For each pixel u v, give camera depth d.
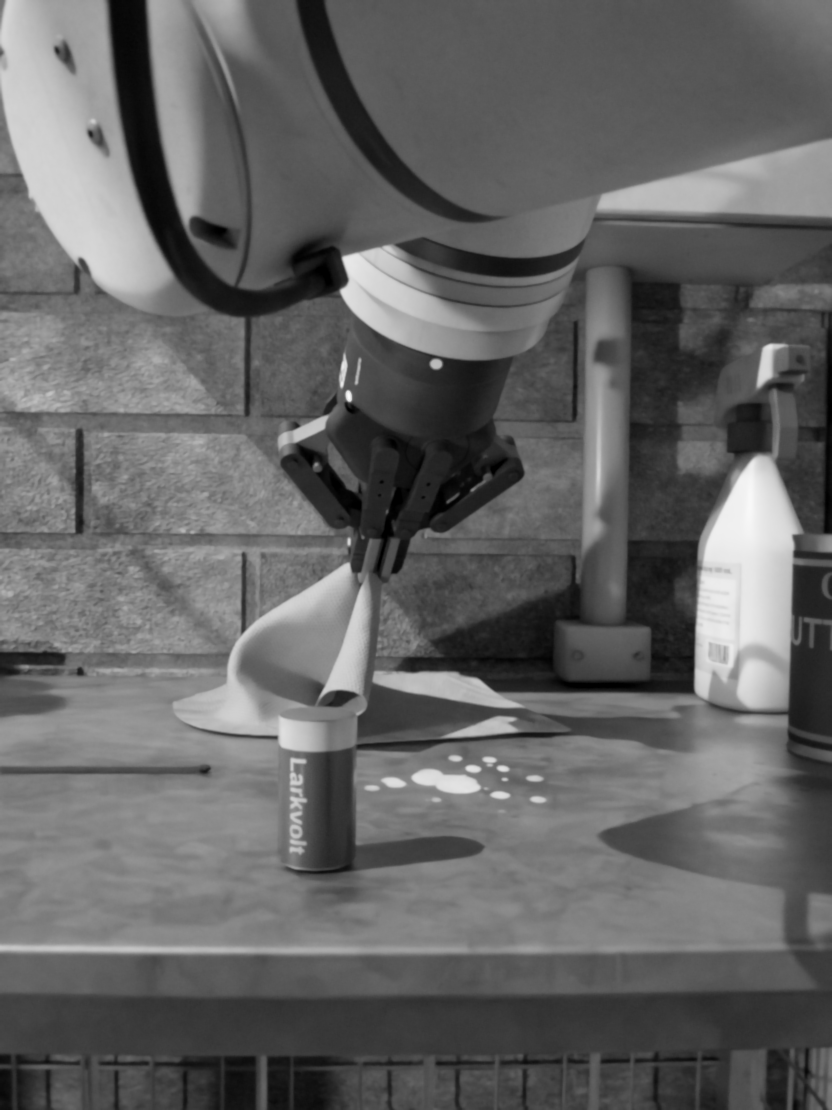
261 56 0.230
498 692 0.697
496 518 0.759
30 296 0.743
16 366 0.740
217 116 0.236
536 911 0.305
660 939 0.284
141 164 0.158
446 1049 0.300
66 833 0.372
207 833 0.376
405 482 0.520
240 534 0.753
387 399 0.455
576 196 0.239
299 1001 0.297
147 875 0.330
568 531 0.761
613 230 0.622
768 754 0.516
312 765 0.333
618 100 0.194
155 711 0.611
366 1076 0.769
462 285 0.395
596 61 0.188
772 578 0.621
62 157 0.276
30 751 0.501
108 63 0.246
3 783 0.440
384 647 0.758
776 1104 0.785
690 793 0.440
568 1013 0.301
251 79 0.232
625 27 0.180
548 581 0.761
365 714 0.594
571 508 0.761
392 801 0.423
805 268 0.760
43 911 0.298
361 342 0.451
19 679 0.721
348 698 0.531
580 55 0.188
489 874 0.337
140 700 0.647
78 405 0.743
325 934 0.286
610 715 0.618
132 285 0.282
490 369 0.448
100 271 0.289
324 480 0.514
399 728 0.558
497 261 0.389
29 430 0.741
